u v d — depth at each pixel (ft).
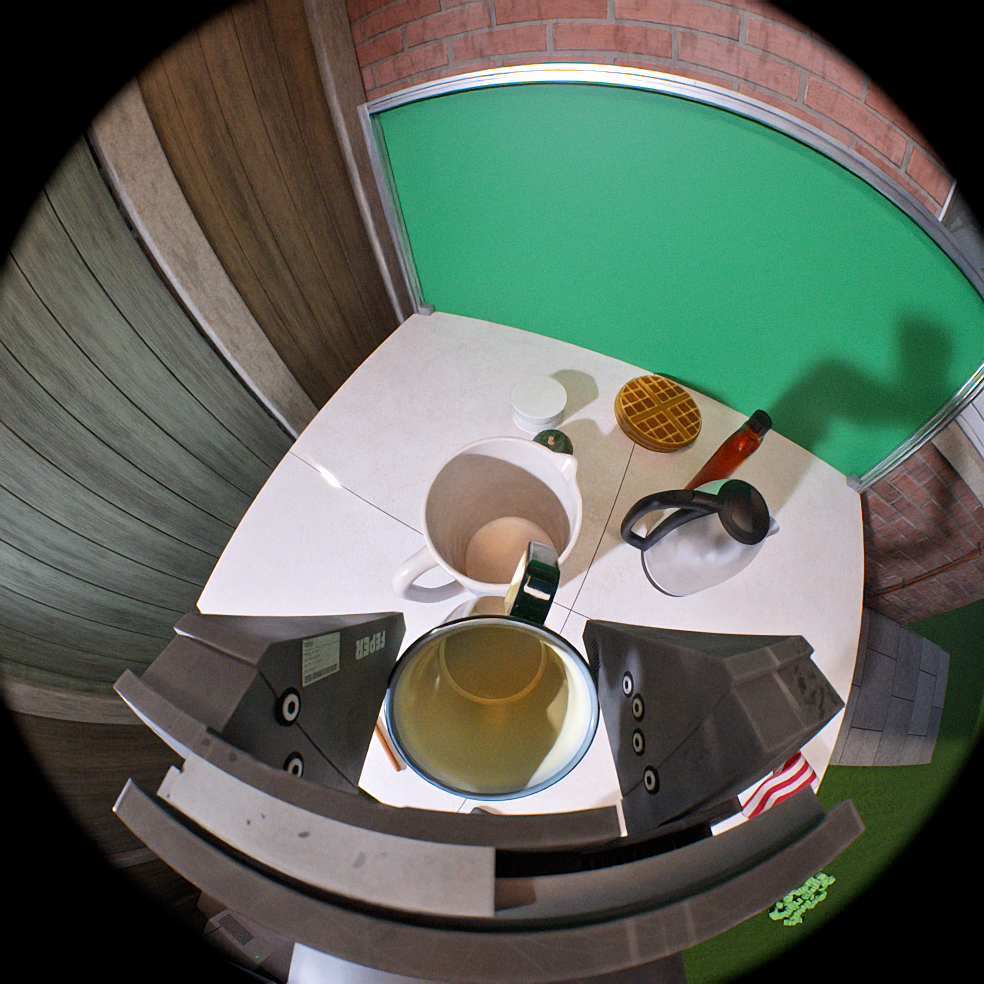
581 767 1.071
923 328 0.510
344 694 0.213
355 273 2.378
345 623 0.251
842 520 1.436
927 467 1.130
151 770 1.036
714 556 0.968
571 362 2.187
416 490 1.793
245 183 1.043
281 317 1.937
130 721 0.956
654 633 0.256
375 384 2.236
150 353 1.092
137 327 0.929
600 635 0.350
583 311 1.983
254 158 0.961
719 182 0.841
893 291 0.562
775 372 1.485
